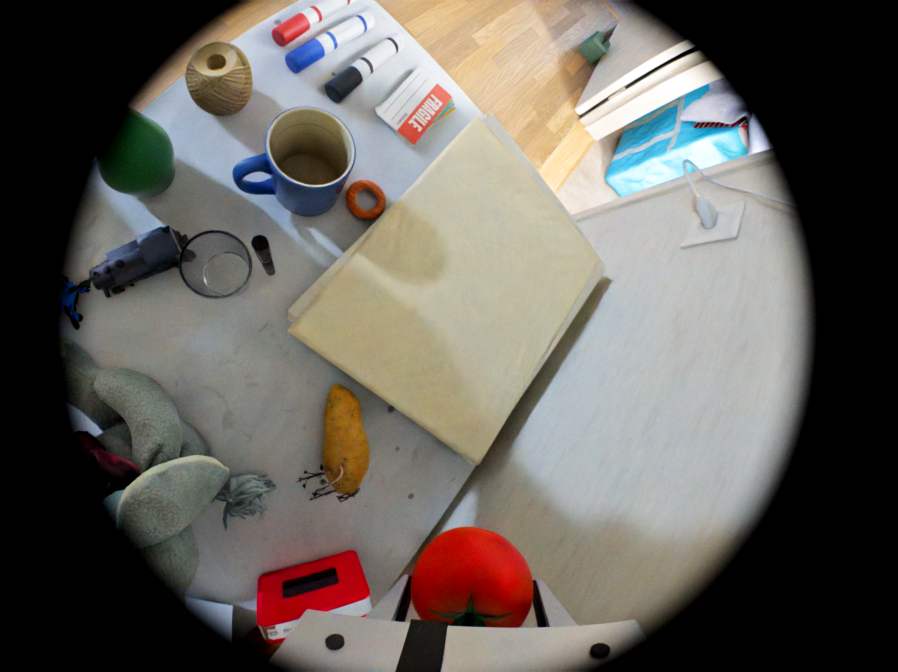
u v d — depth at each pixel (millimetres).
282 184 296
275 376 362
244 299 349
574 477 362
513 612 126
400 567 420
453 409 412
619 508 300
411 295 389
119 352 298
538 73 1471
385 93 412
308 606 301
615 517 297
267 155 273
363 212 390
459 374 415
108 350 293
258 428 354
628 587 244
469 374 421
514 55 1415
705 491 252
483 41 1346
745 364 294
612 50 1561
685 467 279
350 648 87
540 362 468
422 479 434
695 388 322
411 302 389
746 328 316
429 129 438
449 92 451
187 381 325
